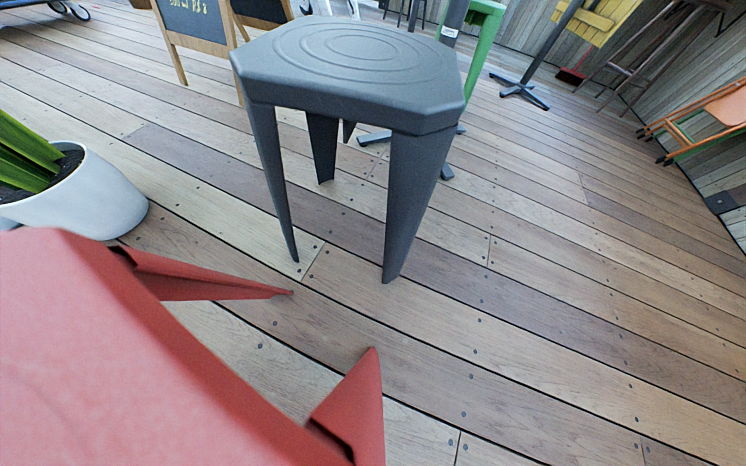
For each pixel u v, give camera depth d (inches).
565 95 62.46
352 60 7.53
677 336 21.49
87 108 28.79
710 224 35.93
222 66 40.83
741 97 36.12
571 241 27.46
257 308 17.78
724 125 37.21
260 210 23.19
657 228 32.19
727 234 35.07
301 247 21.52
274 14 34.18
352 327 18.13
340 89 6.20
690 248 30.75
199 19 26.16
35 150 13.98
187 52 43.00
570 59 79.46
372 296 19.88
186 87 35.01
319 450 2.45
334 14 75.17
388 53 8.51
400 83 6.85
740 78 40.59
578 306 22.03
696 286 26.27
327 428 3.15
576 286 23.45
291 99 6.66
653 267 27.03
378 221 25.03
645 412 16.77
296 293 19.00
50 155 14.80
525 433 15.16
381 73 7.18
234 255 19.99
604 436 15.47
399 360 17.17
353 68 7.09
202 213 21.90
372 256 22.11
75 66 35.07
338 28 9.65
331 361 16.46
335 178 27.24
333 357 16.65
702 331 22.29
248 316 17.31
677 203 38.00
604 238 28.70
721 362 20.33
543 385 17.26
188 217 21.40
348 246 22.35
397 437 14.26
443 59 9.05
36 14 47.62
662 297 24.33
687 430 16.23
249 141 29.04
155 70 37.24
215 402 2.16
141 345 2.26
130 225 19.19
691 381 18.77
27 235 2.64
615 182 37.96
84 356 2.07
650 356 19.79
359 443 3.14
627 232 30.27
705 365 20.26
